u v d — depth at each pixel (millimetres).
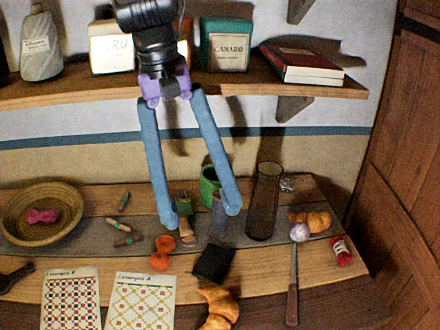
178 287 706
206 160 1034
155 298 674
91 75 673
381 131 1023
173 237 838
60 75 695
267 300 683
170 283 713
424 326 685
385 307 643
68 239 799
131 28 408
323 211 876
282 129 1013
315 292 698
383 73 944
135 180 1035
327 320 630
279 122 947
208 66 690
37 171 956
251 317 645
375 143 1100
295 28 830
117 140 947
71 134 909
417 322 730
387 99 999
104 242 804
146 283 707
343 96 700
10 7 655
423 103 770
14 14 671
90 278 701
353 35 858
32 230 799
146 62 445
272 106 962
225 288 710
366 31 853
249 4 778
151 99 484
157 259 737
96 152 957
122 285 696
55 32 624
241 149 1032
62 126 889
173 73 455
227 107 943
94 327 593
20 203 864
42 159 936
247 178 1070
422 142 788
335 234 862
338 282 720
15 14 671
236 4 774
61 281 681
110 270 730
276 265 770
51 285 666
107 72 677
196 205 948
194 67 735
